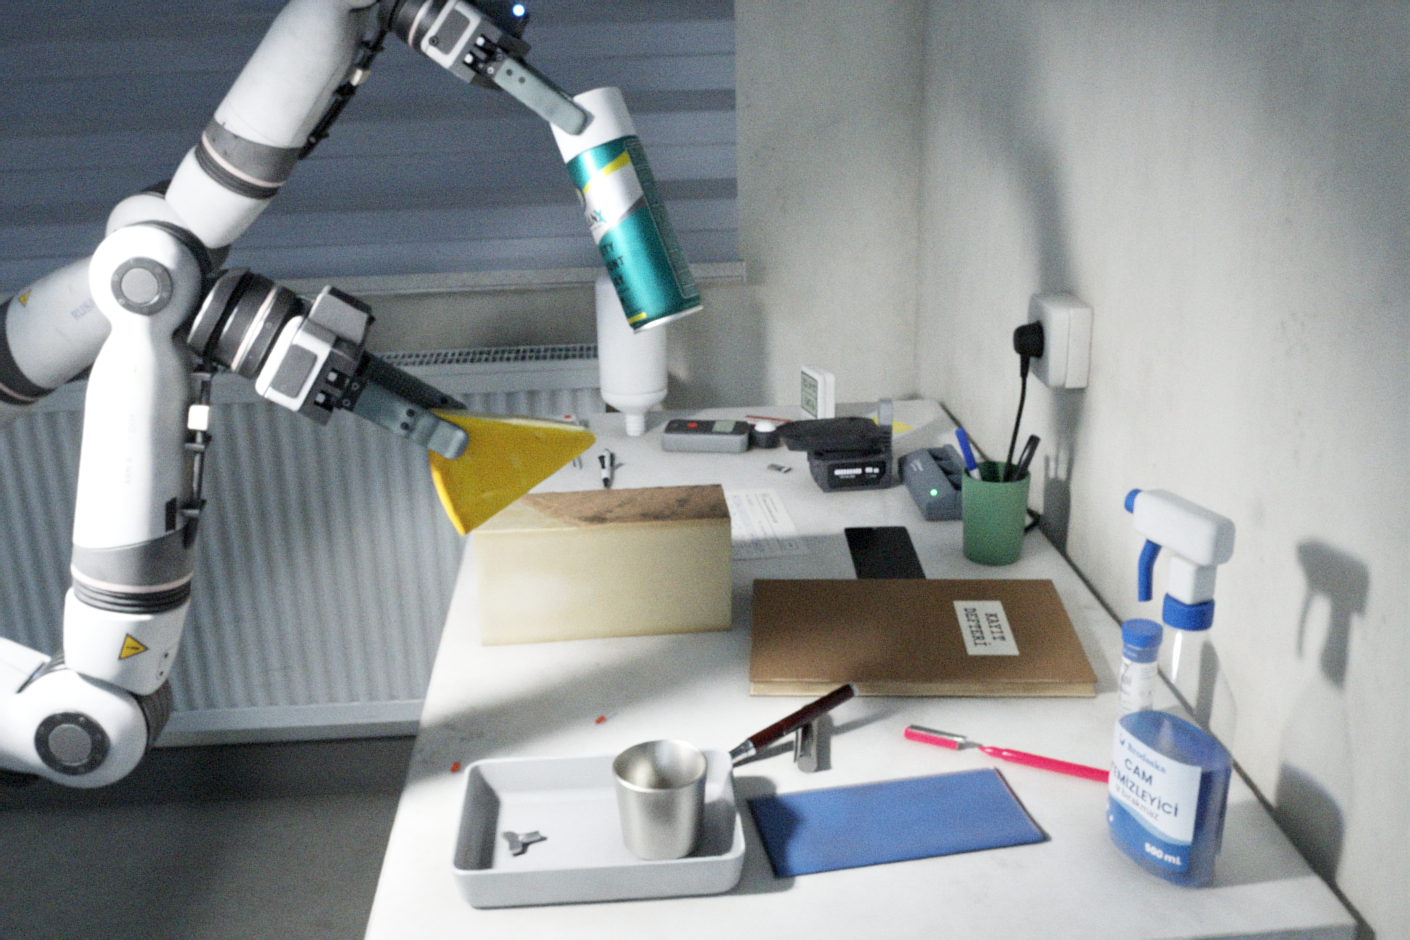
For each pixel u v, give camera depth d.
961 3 1.765
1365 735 0.853
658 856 0.919
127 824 2.264
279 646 2.127
